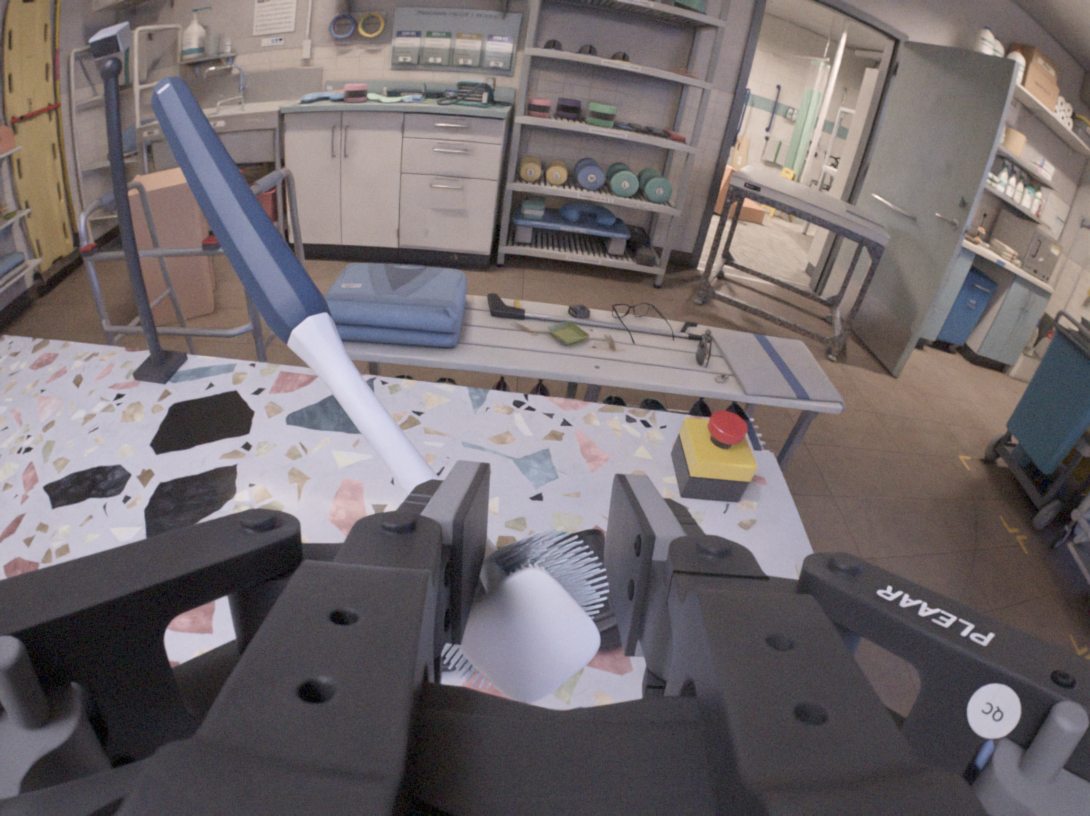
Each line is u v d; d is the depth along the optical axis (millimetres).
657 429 594
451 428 540
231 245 117
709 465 480
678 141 2433
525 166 2531
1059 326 1480
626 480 101
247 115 2026
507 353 1279
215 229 120
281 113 2087
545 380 2018
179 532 51
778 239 4558
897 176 2491
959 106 1861
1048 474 1737
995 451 2076
